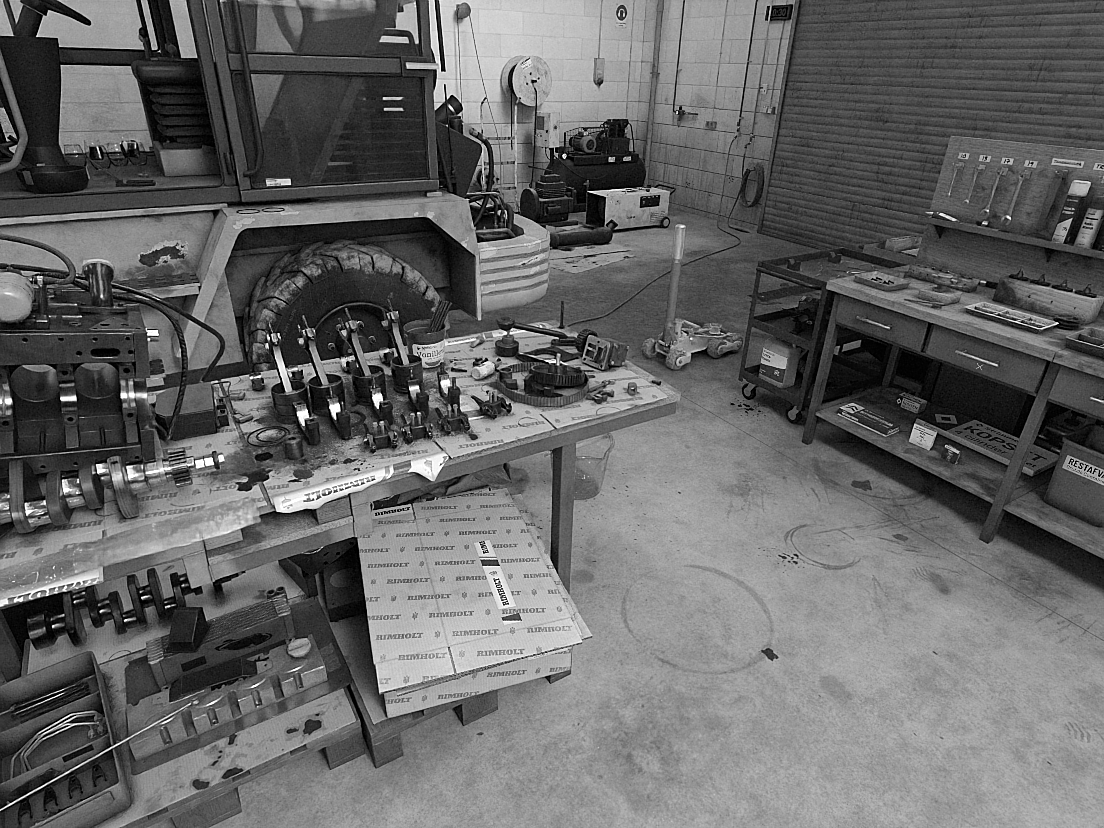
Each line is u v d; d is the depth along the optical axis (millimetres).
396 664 1641
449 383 1909
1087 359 2345
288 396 1736
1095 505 2590
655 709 2052
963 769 1900
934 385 3599
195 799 1644
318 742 1782
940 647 2304
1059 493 2691
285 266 3044
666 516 2938
